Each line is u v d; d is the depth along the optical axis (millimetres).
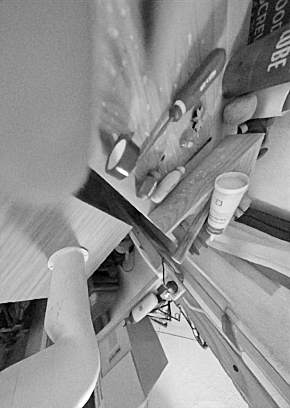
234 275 680
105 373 421
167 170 227
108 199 675
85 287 303
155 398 602
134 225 682
